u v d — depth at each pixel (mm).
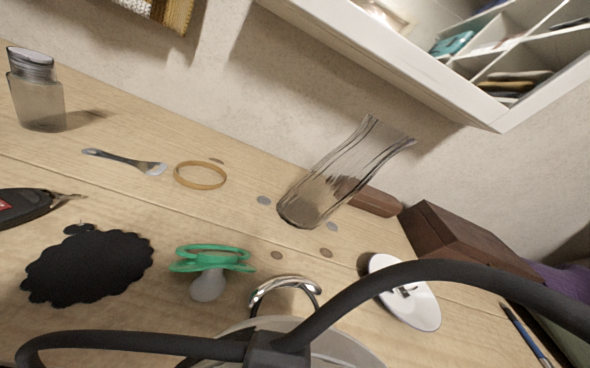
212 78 371
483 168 450
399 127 404
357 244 320
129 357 118
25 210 144
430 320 230
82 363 109
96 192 194
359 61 310
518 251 633
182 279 165
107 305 132
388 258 293
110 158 234
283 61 345
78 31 339
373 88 362
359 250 309
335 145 441
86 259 143
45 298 120
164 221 201
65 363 107
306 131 425
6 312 112
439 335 240
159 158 276
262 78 365
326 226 322
